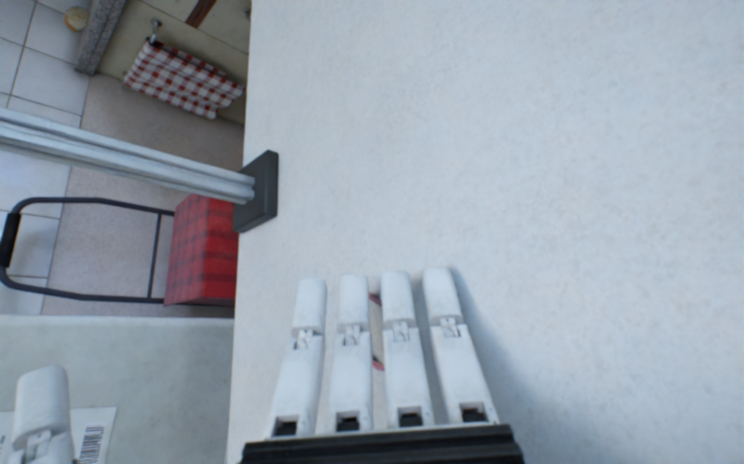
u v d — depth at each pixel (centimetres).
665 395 13.0
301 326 16.9
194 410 52.1
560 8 18.2
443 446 10.4
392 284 18.3
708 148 13.4
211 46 108.6
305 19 36.2
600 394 14.3
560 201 16.6
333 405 13.3
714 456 11.9
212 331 56.2
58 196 102.1
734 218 12.6
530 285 16.8
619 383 13.9
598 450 14.0
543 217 17.0
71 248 101.4
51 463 11.6
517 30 19.6
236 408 32.4
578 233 15.8
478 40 21.3
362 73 28.3
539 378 15.9
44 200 93.3
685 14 14.6
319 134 31.0
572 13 17.7
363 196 25.8
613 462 13.6
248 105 42.0
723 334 12.2
